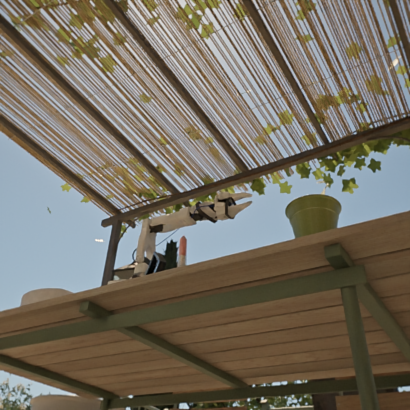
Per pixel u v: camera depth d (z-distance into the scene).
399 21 2.379
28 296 1.335
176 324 1.231
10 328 1.343
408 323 1.126
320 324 1.171
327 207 0.932
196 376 1.655
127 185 3.772
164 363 1.544
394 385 1.381
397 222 0.774
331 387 1.477
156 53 2.699
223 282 1.000
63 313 1.215
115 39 2.661
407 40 2.525
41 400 2.145
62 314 1.222
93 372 1.698
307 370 1.508
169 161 3.491
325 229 0.912
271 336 1.263
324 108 2.955
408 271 0.907
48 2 2.517
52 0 2.483
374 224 0.795
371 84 2.777
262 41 2.610
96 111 3.102
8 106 3.153
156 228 1.326
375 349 1.298
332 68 2.705
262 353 1.390
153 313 1.057
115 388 1.888
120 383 1.812
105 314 1.164
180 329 1.261
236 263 0.924
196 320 1.198
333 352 1.342
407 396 1.749
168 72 2.766
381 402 1.797
